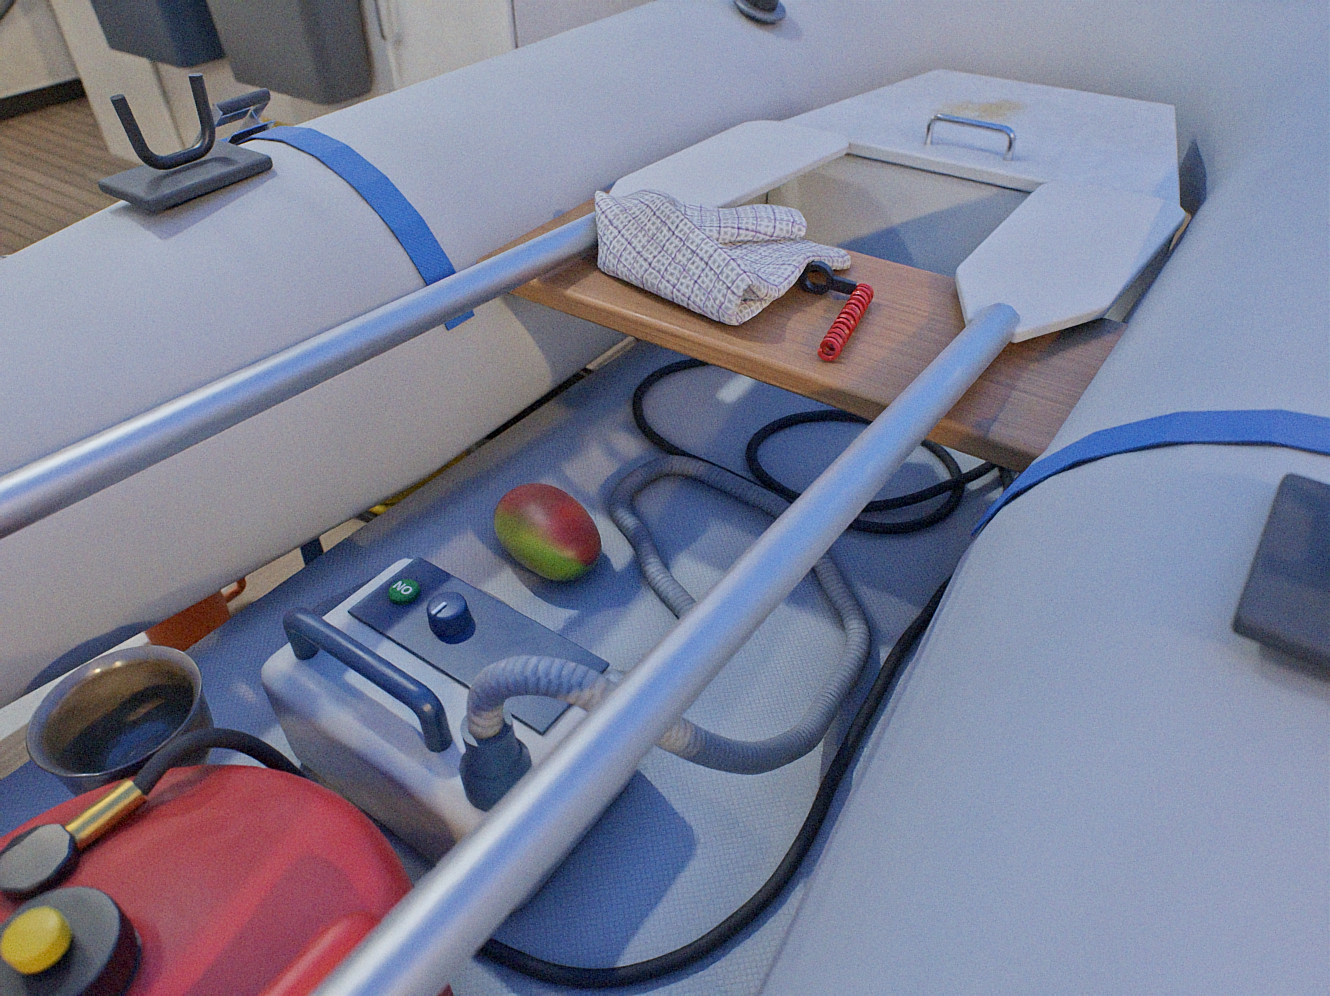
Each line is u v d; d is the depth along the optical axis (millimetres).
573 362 1090
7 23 3200
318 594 912
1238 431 512
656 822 716
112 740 683
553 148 992
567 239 857
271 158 832
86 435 691
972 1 1406
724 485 1003
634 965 623
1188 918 328
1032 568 512
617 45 1135
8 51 3231
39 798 744
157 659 674
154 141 2599
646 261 821
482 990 624
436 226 880
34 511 551
